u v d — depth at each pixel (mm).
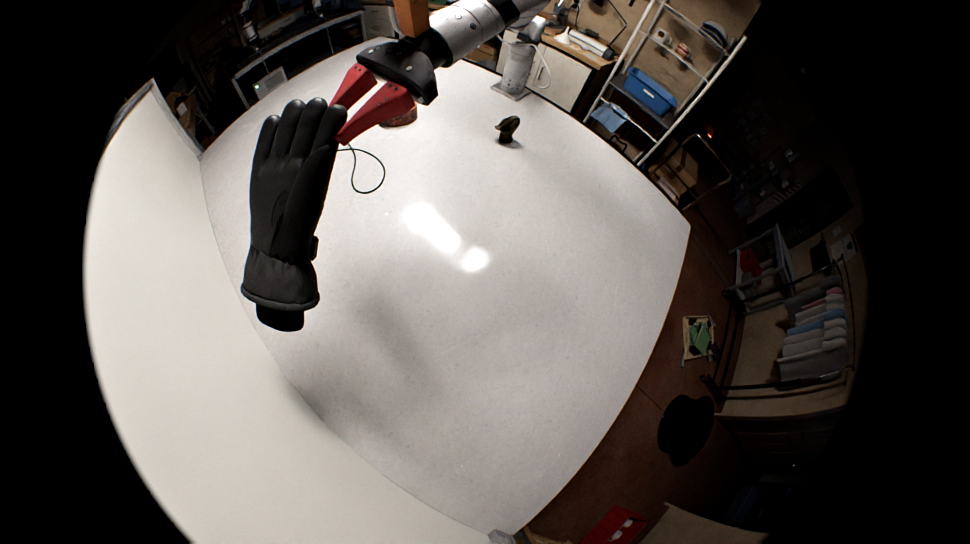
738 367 1261
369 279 504
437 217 569
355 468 331
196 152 493
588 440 451
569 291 556
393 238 539
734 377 1244
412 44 172
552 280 559
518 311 526
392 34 1417
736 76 1221
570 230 609
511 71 666
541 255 574
